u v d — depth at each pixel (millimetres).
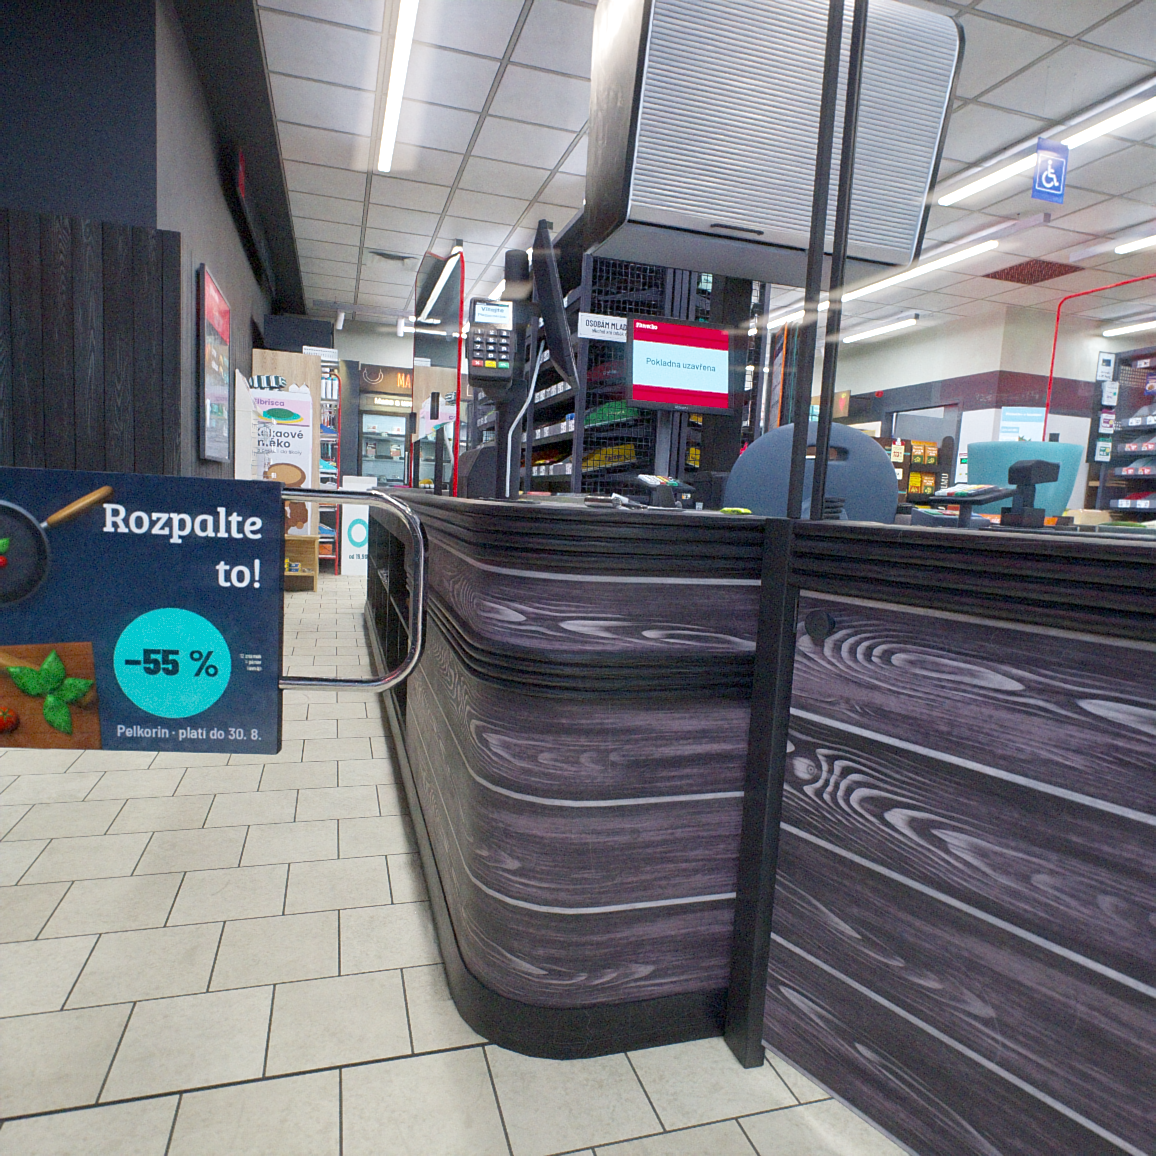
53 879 1602
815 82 2037
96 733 1312
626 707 1132
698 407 2365
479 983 1218
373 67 4131
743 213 2098
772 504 1752
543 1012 1165
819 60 2021
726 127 2012
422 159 5251
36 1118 1011
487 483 1741
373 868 1720
